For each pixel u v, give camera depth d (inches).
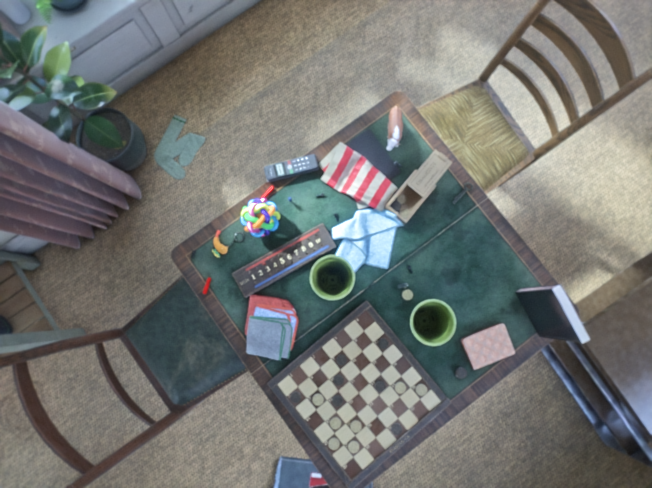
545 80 81.89
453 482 72.95
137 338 58.51
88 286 77.88
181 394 57.47
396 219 48.36
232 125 81.45
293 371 47.44
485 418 74.21
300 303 48.81
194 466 73.75
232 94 82.24
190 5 75.09
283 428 74.38
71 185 61.40
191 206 79.55
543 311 44.27
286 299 48.89
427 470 73.24
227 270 49.40
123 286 77.81
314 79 82.44
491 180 61.43
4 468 74.06
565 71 82.07
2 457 74.29
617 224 78.23
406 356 47.30
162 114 81.88
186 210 79.46
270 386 47.05
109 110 73.36
